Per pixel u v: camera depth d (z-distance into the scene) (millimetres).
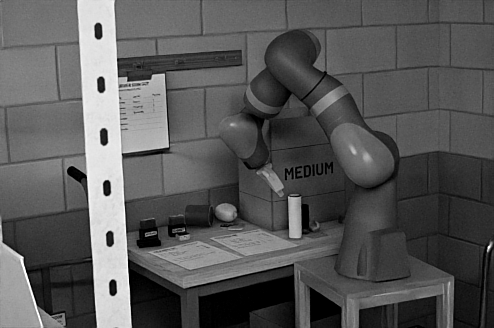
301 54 2807
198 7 3489
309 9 3781
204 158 3595
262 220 3444
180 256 3094
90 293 3397
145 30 3378
